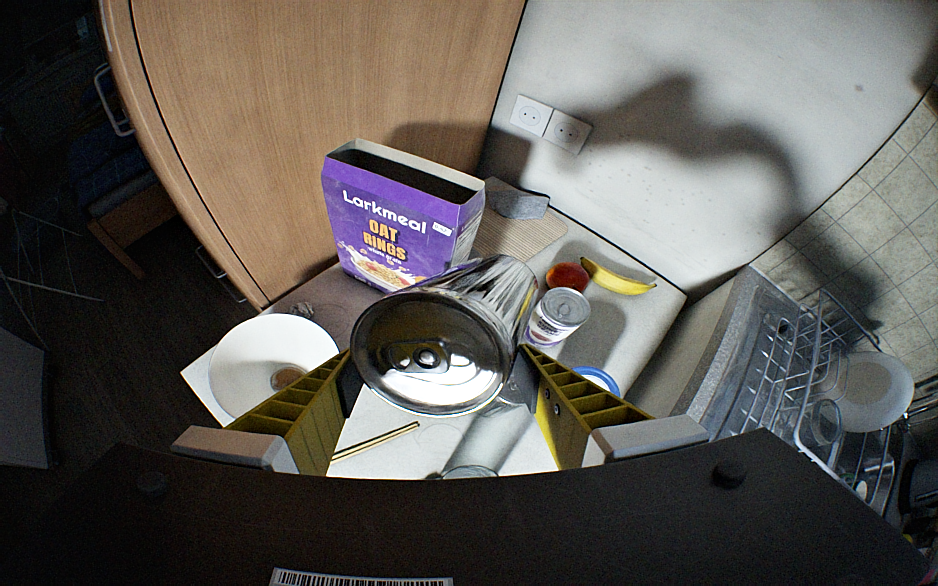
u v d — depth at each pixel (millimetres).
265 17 218
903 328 361
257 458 56
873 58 164
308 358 493
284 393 96
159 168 399
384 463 451
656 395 514
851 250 393
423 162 391
